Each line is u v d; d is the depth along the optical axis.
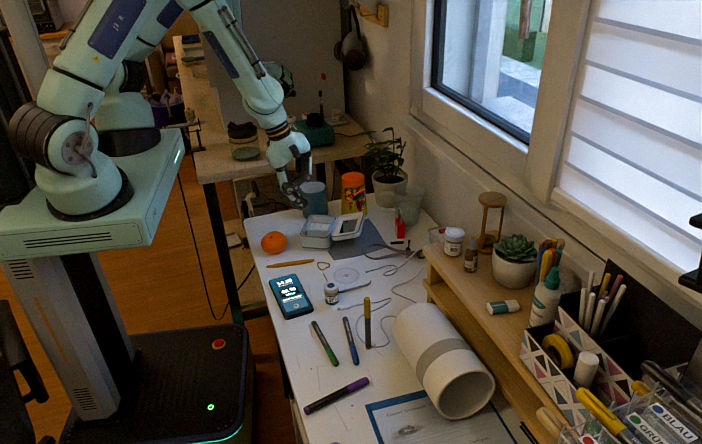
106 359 1.503
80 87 0.925
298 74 1.855
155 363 1.724
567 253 0.890
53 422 1.851
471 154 1.220
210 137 1.851
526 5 0.776
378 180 1.544
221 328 1.854
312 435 0.893
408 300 1.183
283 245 1.354
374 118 1.815
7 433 1.248
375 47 1.663
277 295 1.206
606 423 0.433
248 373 1.737
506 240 0.960
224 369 1.687
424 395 0.943
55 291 1.272
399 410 0.918
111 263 2.687
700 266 0.507
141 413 1.554
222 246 1.746
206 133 1.887
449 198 1.373
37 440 1.790
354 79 1.940
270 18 1.728
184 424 1.512
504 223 1.135
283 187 1.258
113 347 1.562
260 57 1.783
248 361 1.766
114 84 1.293
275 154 1.222
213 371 1.682
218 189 3.345
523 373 0.803
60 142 0.914
